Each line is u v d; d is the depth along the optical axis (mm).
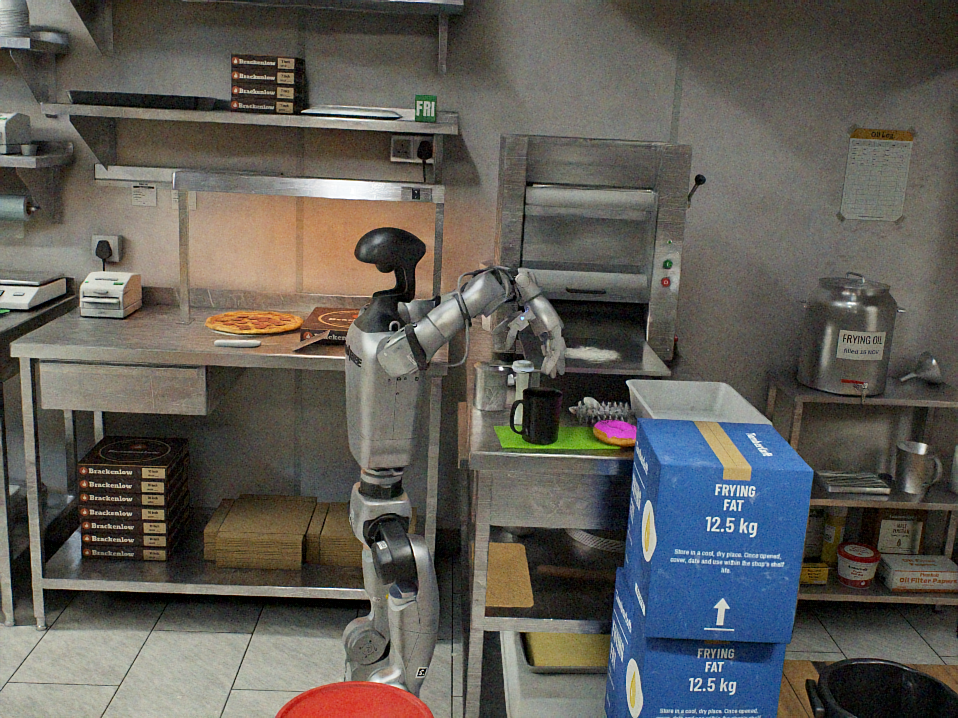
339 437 3502
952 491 3171
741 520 1729
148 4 3156
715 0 3194
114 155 3259
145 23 3168
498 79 3234
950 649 3127
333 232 3336
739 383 3492
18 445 3480
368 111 2956
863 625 3251
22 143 3124
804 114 3284
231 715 2602
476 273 1974
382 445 2002
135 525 3035
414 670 2079
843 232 3377
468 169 3299
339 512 3256
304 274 3366
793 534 1737
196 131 3249
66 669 2771
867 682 2045
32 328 2982
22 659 2808
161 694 2678
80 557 3066
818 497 3073
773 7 3203
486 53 3215
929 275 3419
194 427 3481
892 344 3473
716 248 3380
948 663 3043
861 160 3321
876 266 3407
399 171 3295
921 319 3454
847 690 2050
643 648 1827
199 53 3193
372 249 1949
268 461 3516
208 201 3302
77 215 3302
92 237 3279
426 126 2912
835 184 3339
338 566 3095
